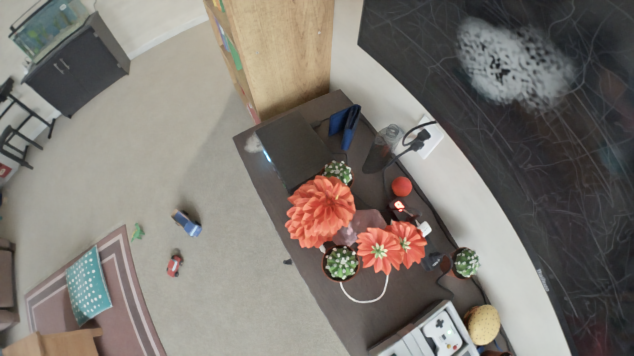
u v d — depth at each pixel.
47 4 0.617
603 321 0.097
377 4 0.247
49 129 1.444
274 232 1.076
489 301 0.473
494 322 0.391
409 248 0.484
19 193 1.128
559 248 0.156
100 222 1.065
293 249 0.547
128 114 1.414
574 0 0.062
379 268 0.506
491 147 0.212
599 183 0.099
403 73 0.289
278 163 0.591
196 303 0.926
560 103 0.114
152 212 1.104
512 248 0.357
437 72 0.233
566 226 0.143
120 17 1.317
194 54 1.666
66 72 1.106
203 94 1.445
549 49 0.101
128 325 0.833
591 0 0.051
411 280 0.512
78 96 1.356
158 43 1.818
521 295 0.356
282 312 0.928
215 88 1.464
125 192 1.150
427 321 0.416
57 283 0.860
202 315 0.904
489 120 0.198
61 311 0.788
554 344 0.262
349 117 0.598
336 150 0.654
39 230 1.002
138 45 1.687
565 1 0.068
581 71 0.085
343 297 0.500
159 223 1.080
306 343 0.870
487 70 0.169
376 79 0.552
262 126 0.639
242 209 1.120
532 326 0.330
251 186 1.168
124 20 1.369
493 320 0.394
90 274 0.838
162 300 0.917
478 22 0.147
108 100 1.512
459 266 0.433
